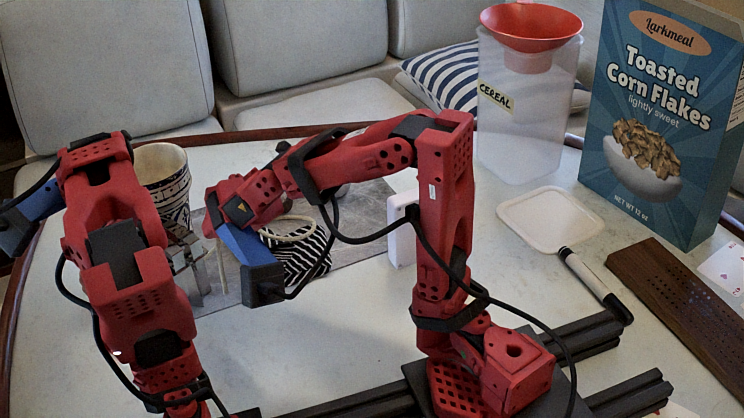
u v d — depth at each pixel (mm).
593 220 791
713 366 583
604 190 823
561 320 662
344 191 833
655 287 668
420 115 464
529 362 489
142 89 1448
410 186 867
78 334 667
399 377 613
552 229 781
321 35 1656
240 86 1637
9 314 676
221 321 681
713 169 657
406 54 1823
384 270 737
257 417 538
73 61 1369
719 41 592
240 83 1630
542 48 740
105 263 350
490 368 495
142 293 350
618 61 725
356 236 784
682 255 731
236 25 1547
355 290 713
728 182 704
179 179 679
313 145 494
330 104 1630
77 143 465
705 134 651
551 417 524
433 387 538
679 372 593
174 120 1529
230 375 621
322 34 1656
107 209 412
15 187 1431
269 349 648
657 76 682
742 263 710
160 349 454
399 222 458
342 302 699
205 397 483
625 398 546
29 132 1412
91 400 595
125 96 1442
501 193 846
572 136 933
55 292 722
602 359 616
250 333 666
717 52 600
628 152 763
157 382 466
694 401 563
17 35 1311
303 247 757
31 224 474
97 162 445
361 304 695
